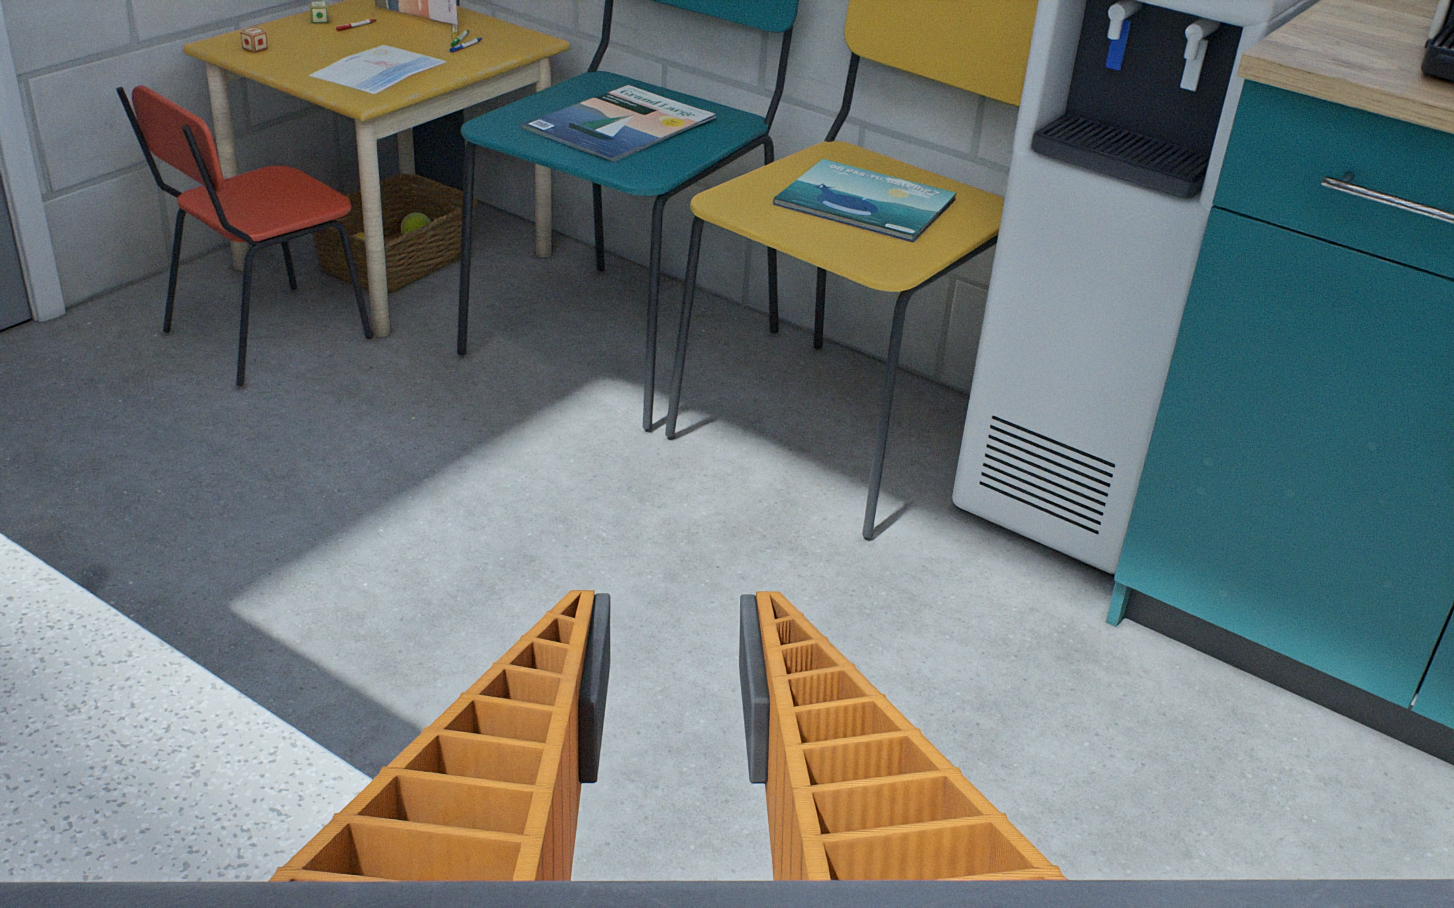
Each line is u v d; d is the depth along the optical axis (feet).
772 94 9.181
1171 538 7.018
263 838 2.201
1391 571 6.441
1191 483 6.829
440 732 0.461
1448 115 5.440
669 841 6.171
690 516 8.043
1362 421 6.229
